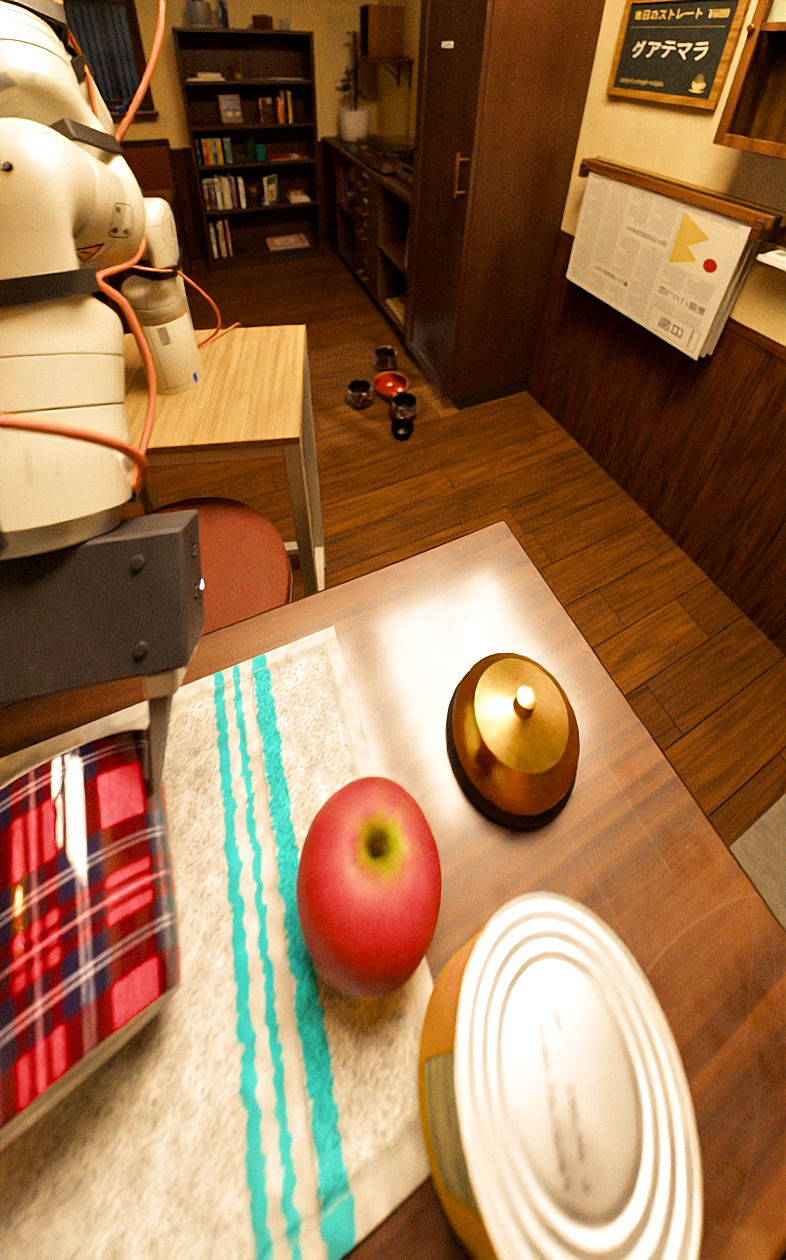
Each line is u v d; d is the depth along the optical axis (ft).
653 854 0.775
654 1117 0.413
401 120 9.808
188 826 0.782
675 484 4.774
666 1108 0.418
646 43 4.241
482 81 4.497
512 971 0.486
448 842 0.785
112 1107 0.549
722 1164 0.532
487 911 0.716
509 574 1.233
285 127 10.375
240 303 9.198
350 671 1.020
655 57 4.181
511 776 0.778
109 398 0.770
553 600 1.173
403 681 1.006
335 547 4.759
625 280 4.662
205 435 2.267
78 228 0.785
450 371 6.224
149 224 2.066
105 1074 0.569
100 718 0.920
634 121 4.566
